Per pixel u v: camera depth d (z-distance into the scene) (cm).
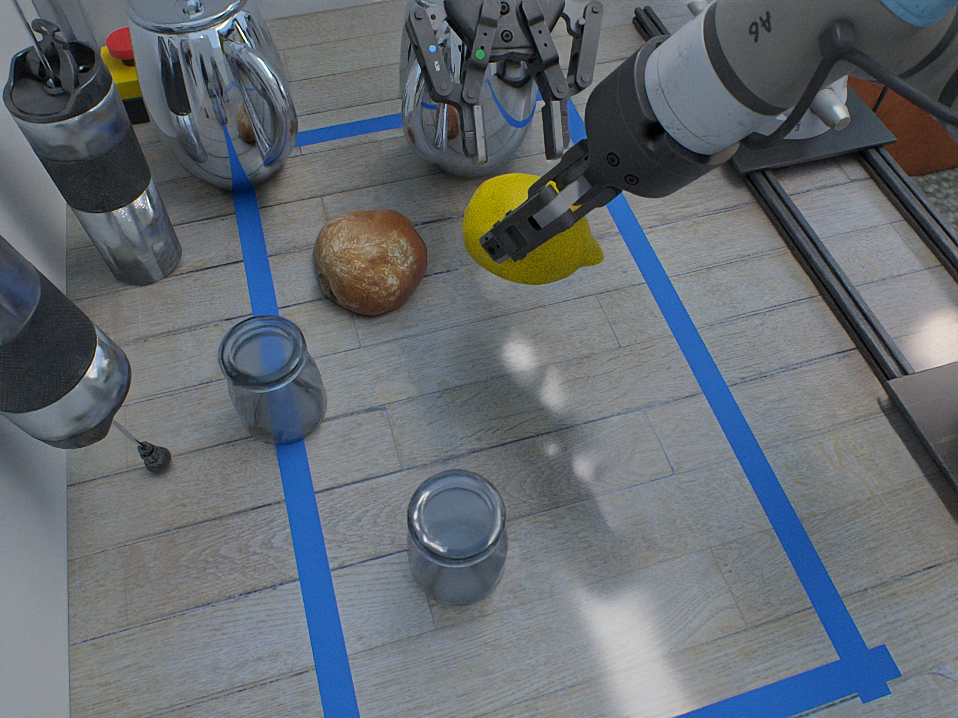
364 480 59.0
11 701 42.8
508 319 67.7
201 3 60.7
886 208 76.1
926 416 59.8
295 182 76.8
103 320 67.0
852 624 53.4
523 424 62.0
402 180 77.2
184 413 62.0
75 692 50.2
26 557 49.0
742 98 35.0
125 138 58.5
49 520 53.8
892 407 63.3
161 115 65.6
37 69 54.7
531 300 69.0
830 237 73.8
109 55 79.2
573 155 44.7
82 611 53.2
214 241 72.3
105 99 55.1
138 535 56.3
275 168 74.4
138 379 63.7
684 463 60.2
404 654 52.0
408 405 62.8
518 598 54.2
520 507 58.0
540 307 68.5
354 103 83.7
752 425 62.2
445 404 62.9
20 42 72.1
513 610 53.7
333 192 76.1
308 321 67.3
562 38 90.8
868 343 64.9
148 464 57.9
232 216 74.1
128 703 49.9
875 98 167.7
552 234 42.8
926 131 183.9
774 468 60.1
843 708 50.4
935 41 31.8
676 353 66.0
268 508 57.6
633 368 65.1
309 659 51.7
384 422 61.9
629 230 73.8
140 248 65.7
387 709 50.0
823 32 30.3
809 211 75.7
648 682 51.2
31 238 63.4
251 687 50.6
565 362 65.3
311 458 60.0
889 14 29.2
